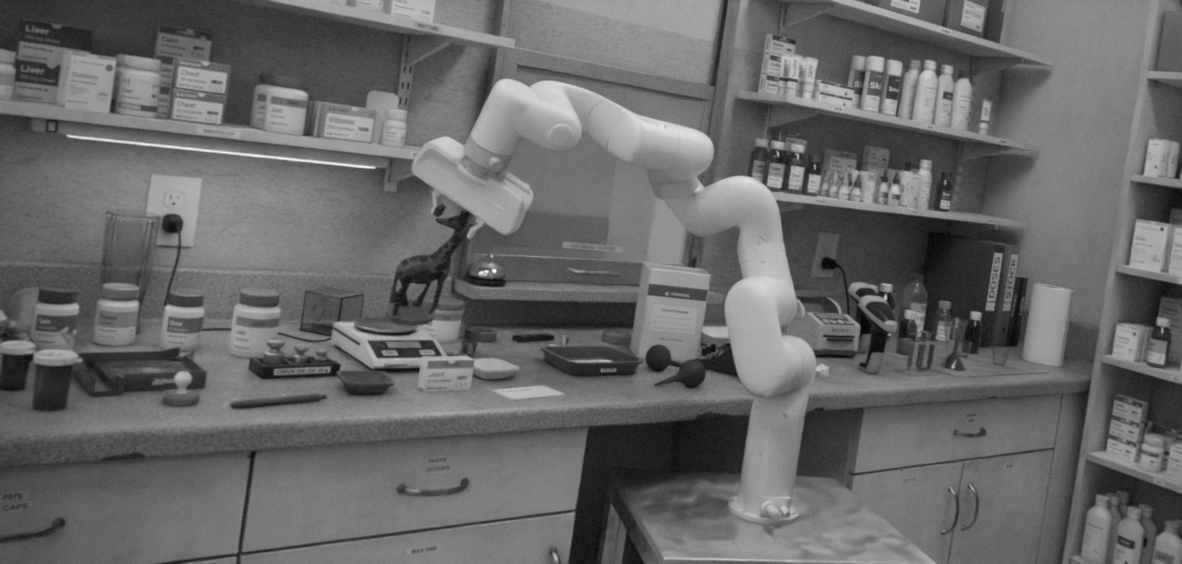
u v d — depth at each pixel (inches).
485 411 64.99
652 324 86.61
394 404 63.22
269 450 57.64
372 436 60.31
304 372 66.10
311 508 59.52
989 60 129.67
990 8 123.45
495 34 88.96
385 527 62.53
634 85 98.11
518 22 90.88
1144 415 108.08
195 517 55.57
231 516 56.75
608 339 90.75
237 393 60.74
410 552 63.74
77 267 71.03
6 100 62.46
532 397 69.30
